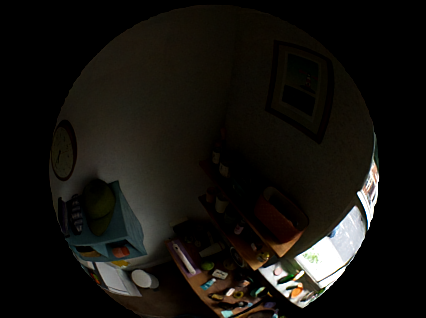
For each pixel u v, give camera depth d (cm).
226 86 55.5
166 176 69.1
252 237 60.5
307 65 21.8
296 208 39.6
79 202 35.6
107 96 30.8
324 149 30.4
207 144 71.2
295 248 47.0
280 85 34.3
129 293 65.6
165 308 80.6
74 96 16.3
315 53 14.8
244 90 50.1
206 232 113.5
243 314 48.4
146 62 31.5
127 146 48.2
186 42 32.7
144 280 90.4
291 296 44.1
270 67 34.9
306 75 24.5
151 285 92.3
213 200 81.1
